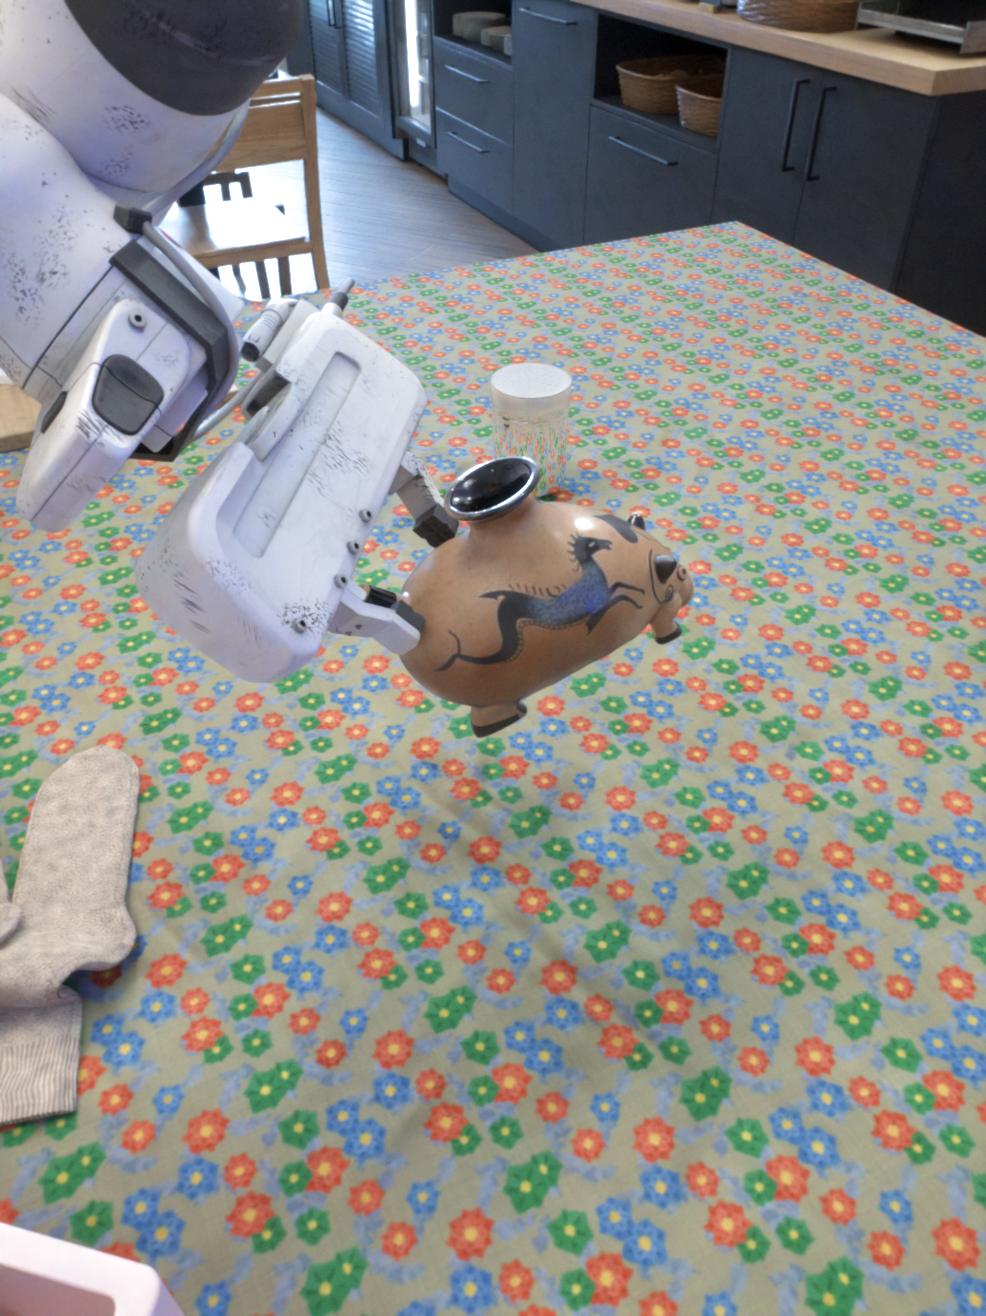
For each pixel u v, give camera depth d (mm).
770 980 524
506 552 460
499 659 464
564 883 572
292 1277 418
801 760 646
